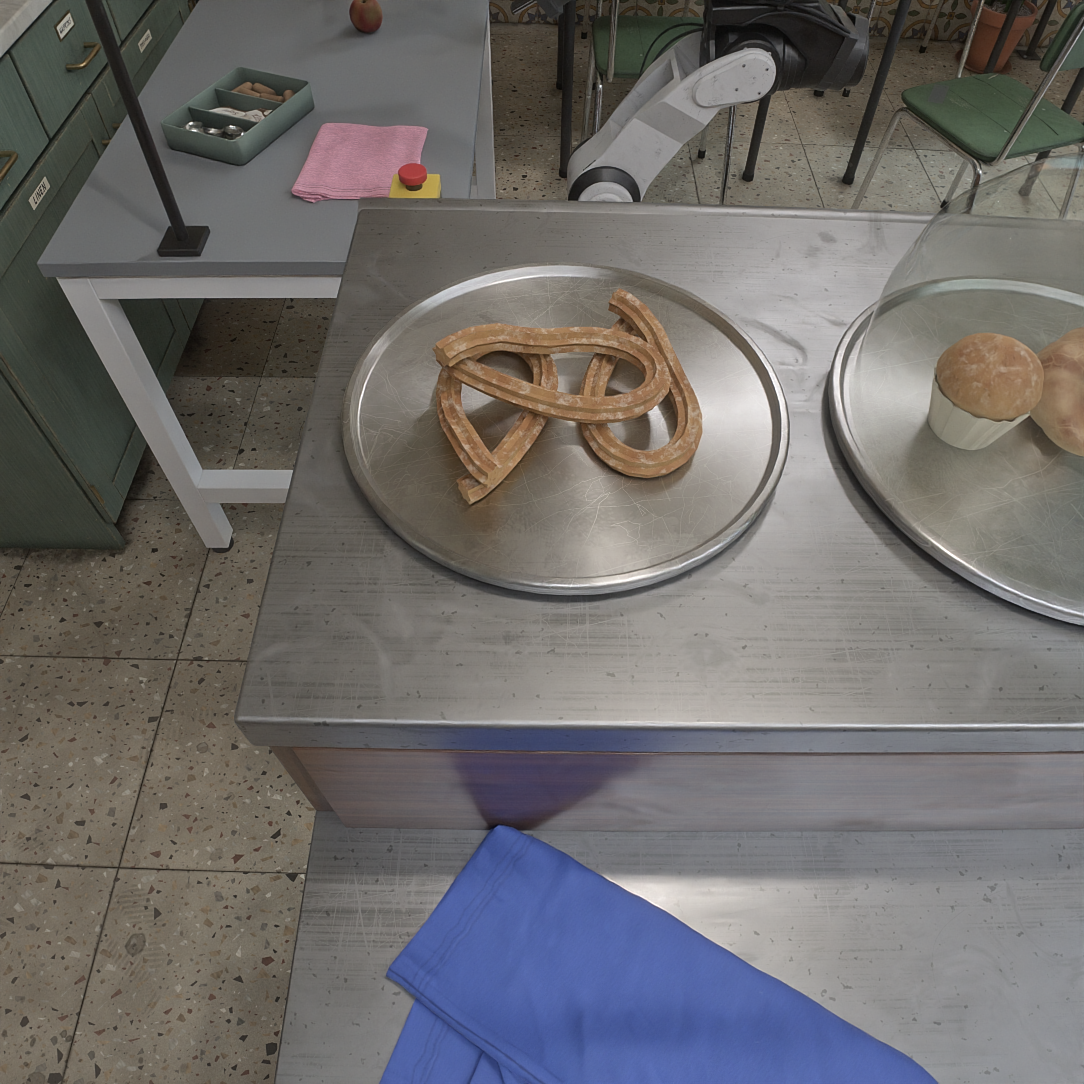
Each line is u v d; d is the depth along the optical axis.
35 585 1.687
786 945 0.504
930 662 0.419
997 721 0.401
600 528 0.455
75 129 1.473
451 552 0.436
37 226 1.378
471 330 0.478
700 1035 0.463
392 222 0.631
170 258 1.134
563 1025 0.469
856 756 0.428
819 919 0.513
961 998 0.487
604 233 0.628
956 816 0.519
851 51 1.345
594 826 0.533
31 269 1.367
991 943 0.505
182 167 1.271
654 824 0.529
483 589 0.440
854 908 0.517
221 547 1.726
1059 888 0.525
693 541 0.451
